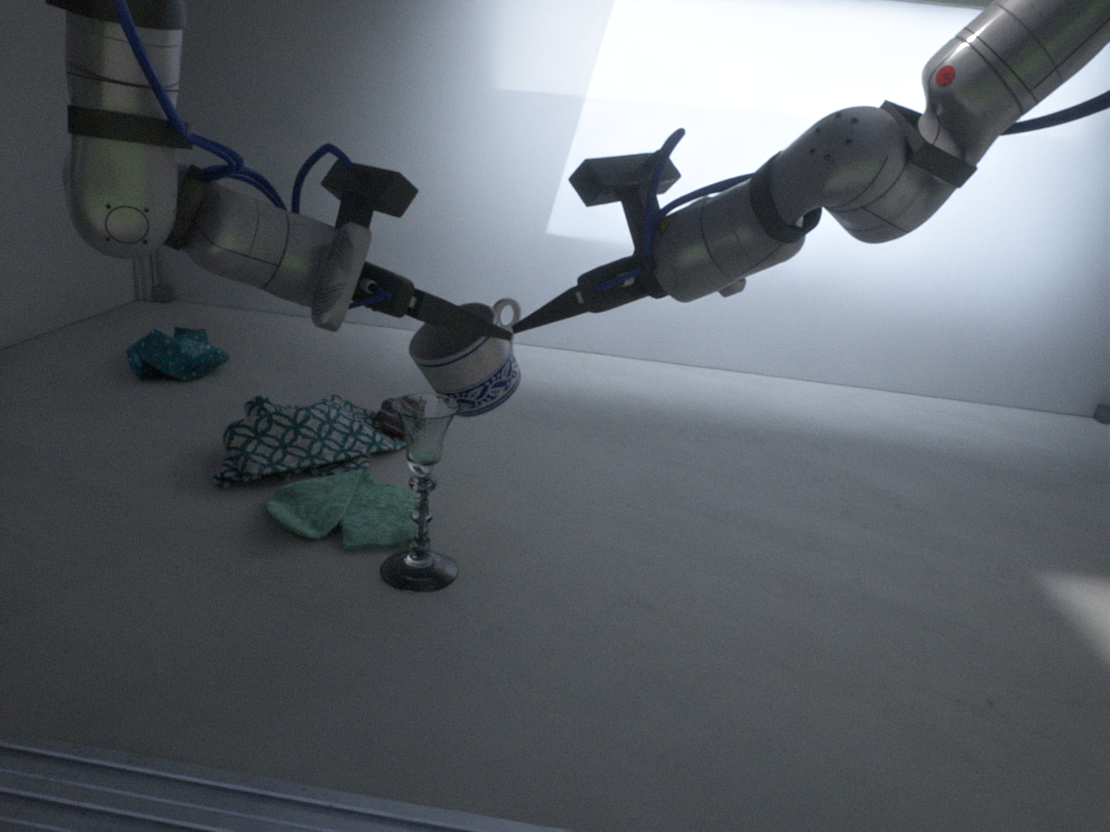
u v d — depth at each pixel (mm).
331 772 527
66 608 655
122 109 527
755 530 897
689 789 543
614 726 592
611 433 1123
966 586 827
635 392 1296
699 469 1038
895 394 1423
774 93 1281
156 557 735
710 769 561
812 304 1397
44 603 658
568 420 1153
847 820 530
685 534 873
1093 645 748
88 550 735
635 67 1291
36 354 1194
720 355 1450
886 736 609
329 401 1057
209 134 1413
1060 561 898
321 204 1435
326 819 457
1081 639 756
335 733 559
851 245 1353
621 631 700
